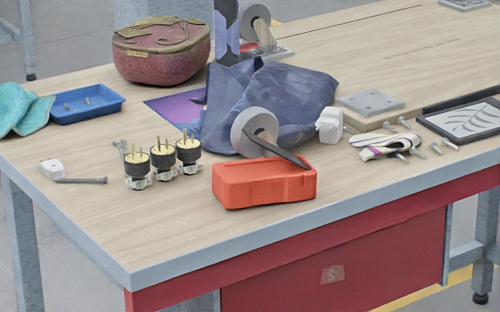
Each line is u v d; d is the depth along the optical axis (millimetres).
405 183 1579
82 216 1491
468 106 1791
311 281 1589
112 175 1606
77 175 1608
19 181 1635
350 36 2104
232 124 1669
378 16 2214
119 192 1555
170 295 1410
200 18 2259
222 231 1444
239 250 1443
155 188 1564
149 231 1448
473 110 1776
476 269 2784
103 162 1648
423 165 1615
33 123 1781
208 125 1721
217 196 1511
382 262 1662
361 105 1764
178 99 1869
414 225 1674
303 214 1486
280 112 1717
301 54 2016
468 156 1640
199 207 1507
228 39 1881
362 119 1731
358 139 1697
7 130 1715
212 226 1457
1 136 1725
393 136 1677
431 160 1630
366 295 1668
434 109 1783
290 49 2018
